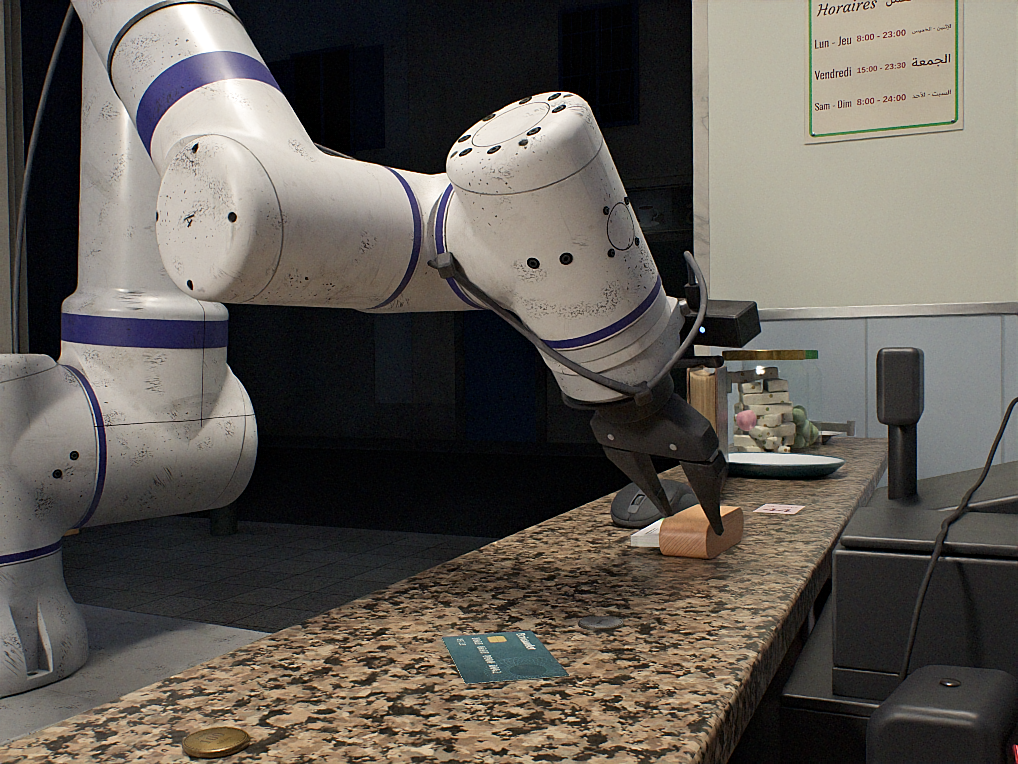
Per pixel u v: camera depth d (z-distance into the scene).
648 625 0.601
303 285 0.610
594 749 0.412
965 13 1.929
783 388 1.528
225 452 0.997
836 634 0.594
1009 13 1.899
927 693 0.469
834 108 2.028
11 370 0.837
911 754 0.453
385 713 0.457
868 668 0.588
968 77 1.930
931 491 0.790
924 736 0.449
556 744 0.418
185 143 0.603
